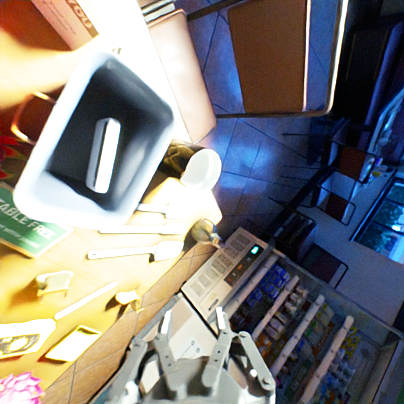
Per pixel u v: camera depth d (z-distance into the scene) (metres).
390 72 2.391
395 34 1.932
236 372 1.356
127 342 1.770
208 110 0.782
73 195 0.292
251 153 1.864
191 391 0.152
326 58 2.071
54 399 1.463
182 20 0.590
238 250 1.993
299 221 2.232
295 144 2.395
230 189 1.874
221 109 1.408
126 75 0.230
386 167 2.432
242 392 0.152
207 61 1.185
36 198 0.230
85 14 0.223
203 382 0.150
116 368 1.817
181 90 0.674
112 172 0.332
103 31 0.297
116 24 0.304
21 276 0.357
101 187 0.298
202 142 1.413
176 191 0.521
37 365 0.454
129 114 0.356
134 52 0.334
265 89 0.642
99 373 1.685
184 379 0.161
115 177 0.322
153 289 1.712
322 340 1.757
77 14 0.228
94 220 0.276
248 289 1.744
